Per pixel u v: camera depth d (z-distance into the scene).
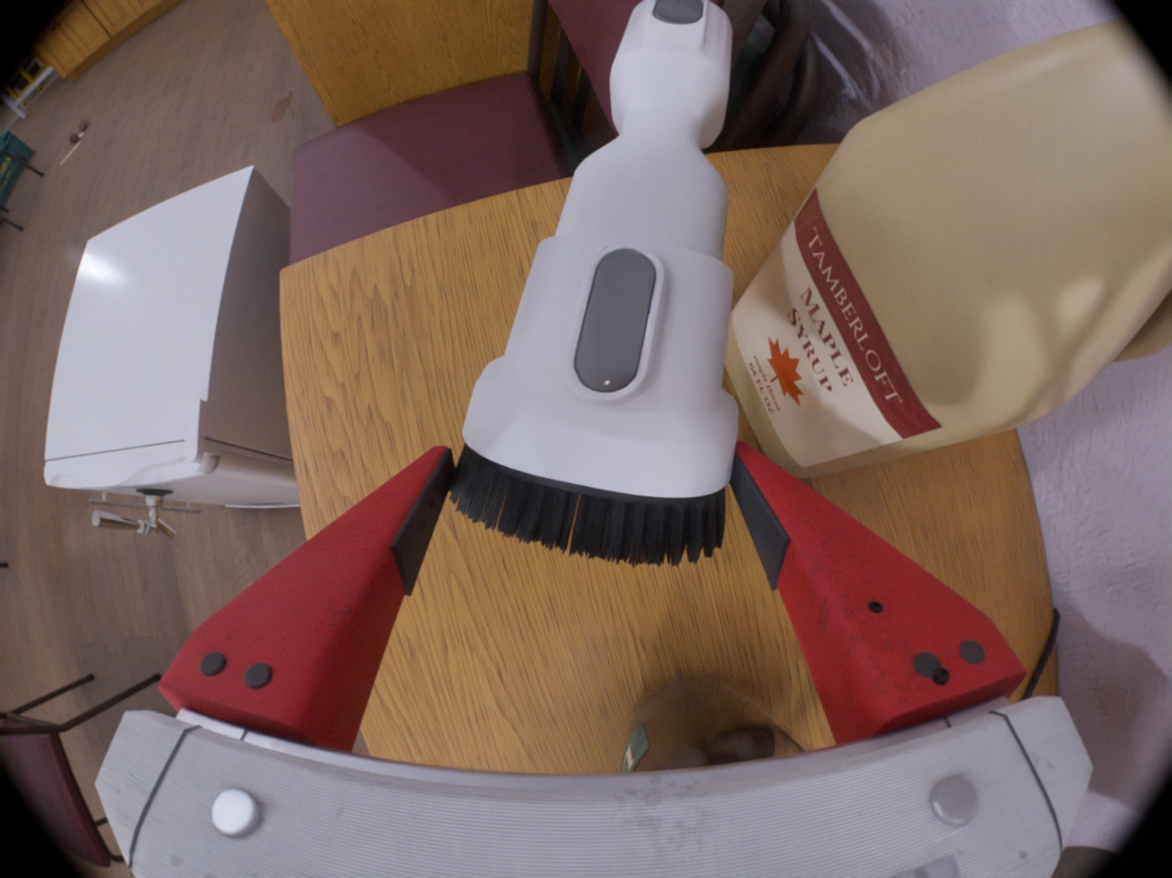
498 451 0.108
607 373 0.108
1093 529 0.184
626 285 0.114
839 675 0.059
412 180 0.542
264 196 0.625
